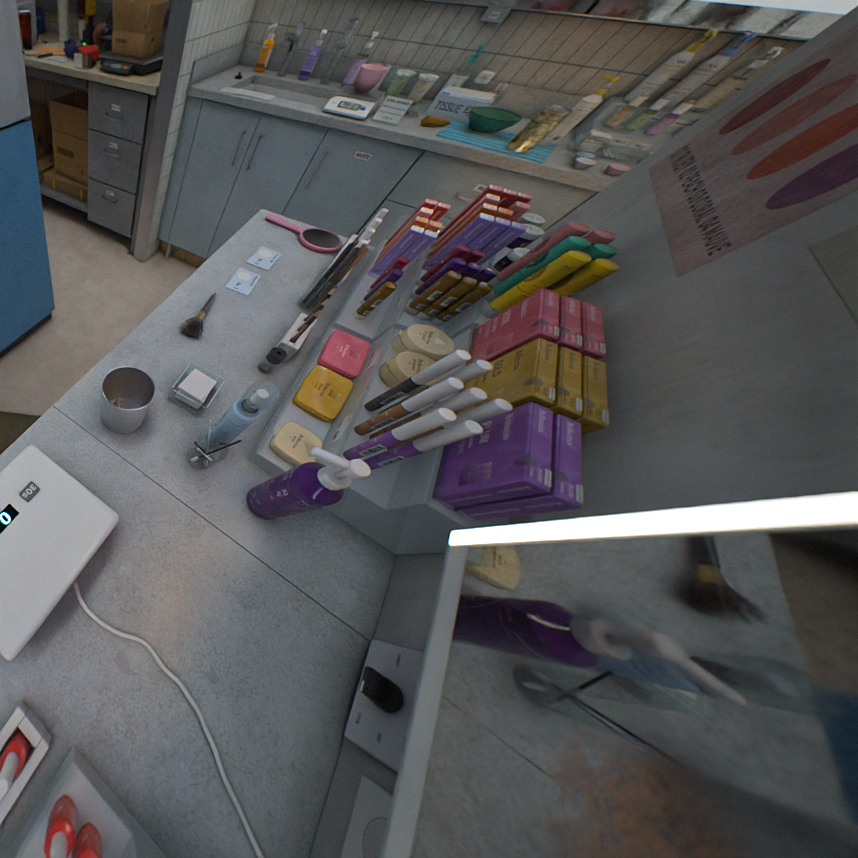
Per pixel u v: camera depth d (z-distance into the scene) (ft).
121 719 1.058
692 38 3.174
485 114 3.786
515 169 3.443
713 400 0.787
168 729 1.045
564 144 3.615
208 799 0.964
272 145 4.676
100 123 5.761
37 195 4.083
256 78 5.115
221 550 1.331
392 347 1.595
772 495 0.624
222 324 2.040
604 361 1.090
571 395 0.964
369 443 1.171
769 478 0.640
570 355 1.050
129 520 1.396
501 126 3.566
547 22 3.580
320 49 4.636
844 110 0.938
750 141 1.137
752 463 0.671
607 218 1.525
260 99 4.421
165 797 0.966
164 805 0.958
